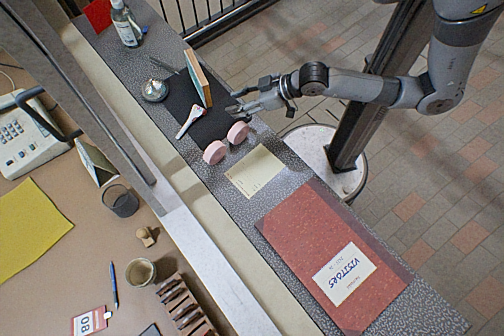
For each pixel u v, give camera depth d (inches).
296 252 30.11
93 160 39.95
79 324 35.87
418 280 29.69
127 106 38.57
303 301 28.94
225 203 33.21
